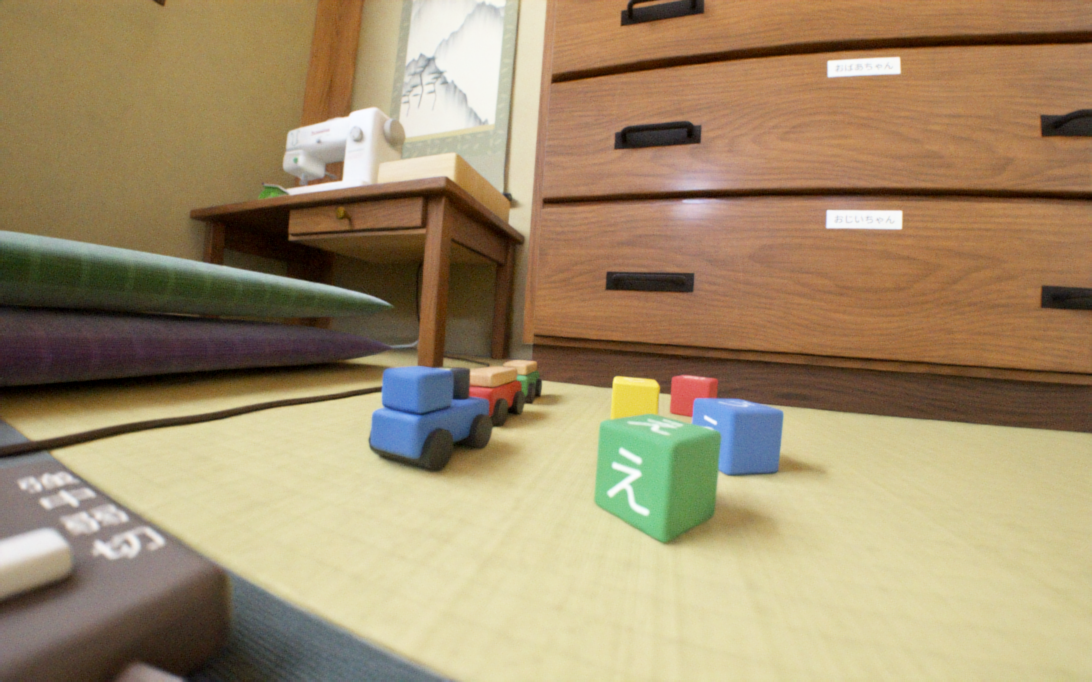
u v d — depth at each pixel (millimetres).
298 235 764
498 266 945
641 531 140
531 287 562
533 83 999
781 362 471
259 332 405
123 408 235
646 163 494
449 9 1090
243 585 92
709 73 467
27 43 553
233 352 355
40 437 165
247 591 90
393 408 188
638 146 496
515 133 1015
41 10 562
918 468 227
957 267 378
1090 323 332
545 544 127
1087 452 270
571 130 529
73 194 656
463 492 164
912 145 392
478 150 1041
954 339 379
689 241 476
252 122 1004
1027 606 92
